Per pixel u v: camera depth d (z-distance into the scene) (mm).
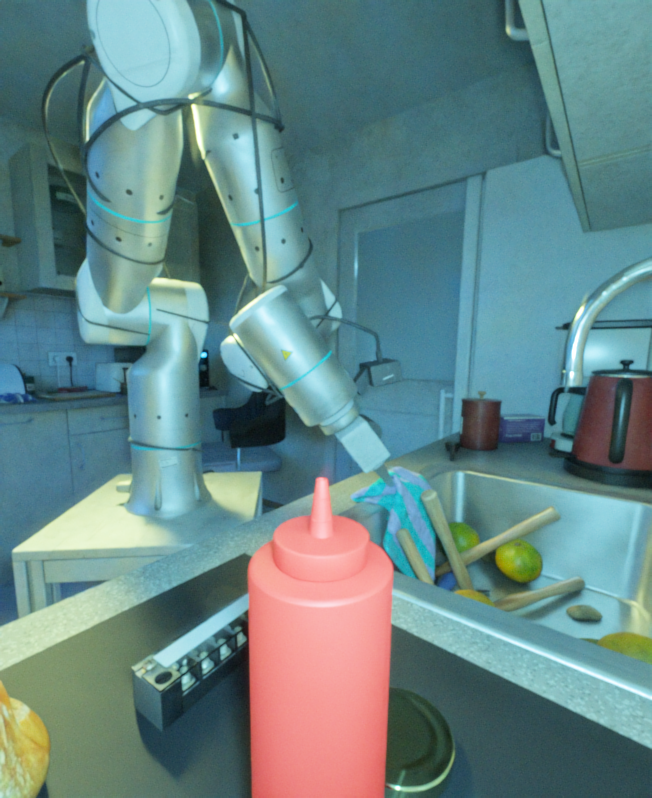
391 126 2103
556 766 228
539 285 1202
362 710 135
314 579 134
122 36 367
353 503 637
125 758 229
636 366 891
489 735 246
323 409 553
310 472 2713
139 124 425
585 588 699
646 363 881
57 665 297
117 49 374
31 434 1904
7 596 1846
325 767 133
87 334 629
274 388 569
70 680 283
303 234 577
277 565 142
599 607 646
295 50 1656
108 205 498
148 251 560
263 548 159
